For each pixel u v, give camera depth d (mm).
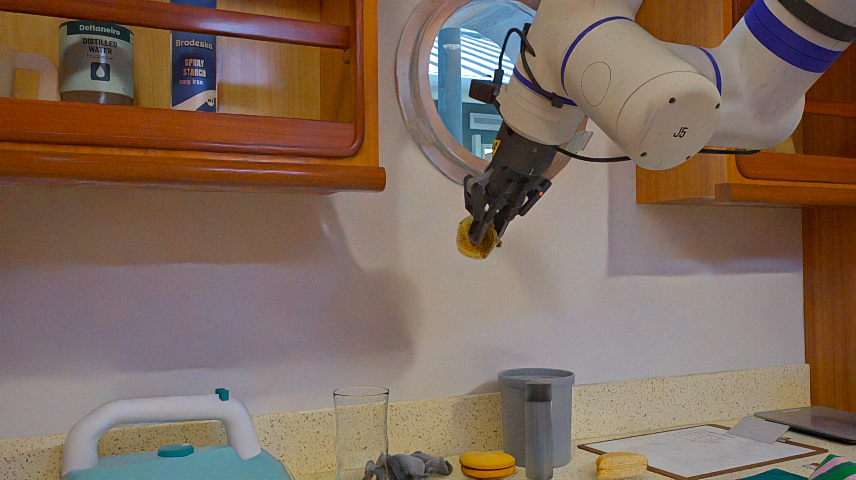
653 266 1356
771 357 1472
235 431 919
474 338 1200
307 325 1087
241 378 1045
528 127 853
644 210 1351
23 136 750
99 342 971
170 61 924
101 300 974
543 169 900
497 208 937
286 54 1075
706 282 1408
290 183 858
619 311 1321
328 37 921
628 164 1339
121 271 985
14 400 929
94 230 973
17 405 930
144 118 806
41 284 945
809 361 1500
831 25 692
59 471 852
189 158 817
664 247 1368
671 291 1372
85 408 962
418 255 1163
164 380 1003
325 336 1097
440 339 1175
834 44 710
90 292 969
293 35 903
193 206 1025
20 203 938
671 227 1376
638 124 680
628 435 1288
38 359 942
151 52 999
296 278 1082
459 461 1060
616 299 1319
